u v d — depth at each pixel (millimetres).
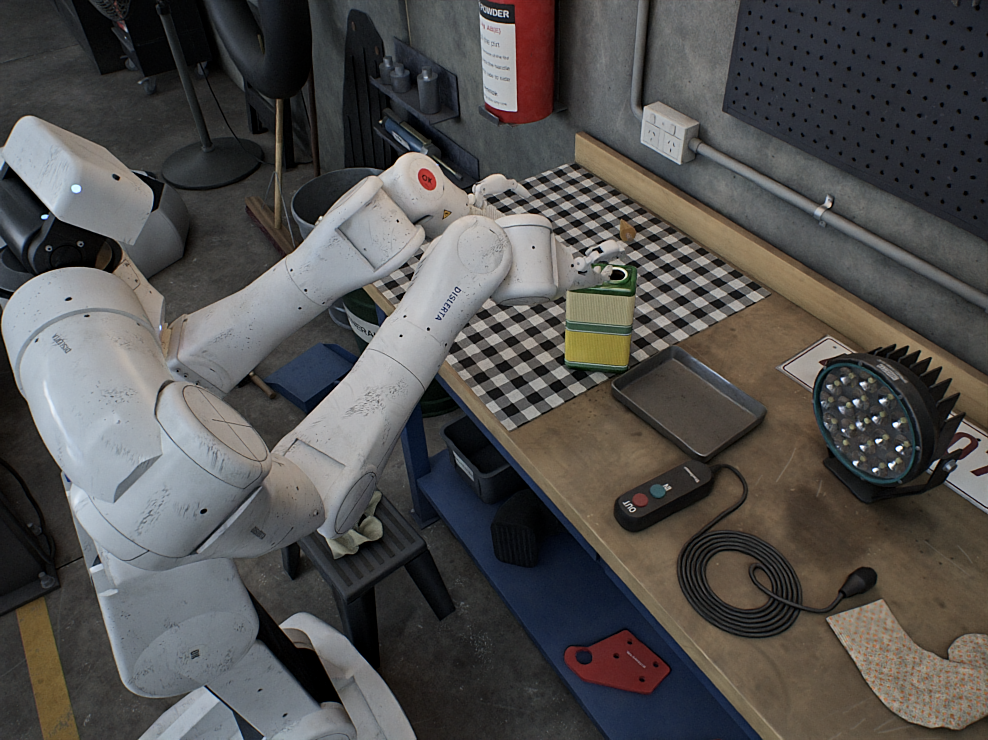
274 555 2127
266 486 582
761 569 1023
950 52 1008
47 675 1907
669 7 1413
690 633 963
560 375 1300
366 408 797
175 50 3336
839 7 1112
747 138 1384
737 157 1422
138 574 775
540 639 1706
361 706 1517
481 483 1894
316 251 909
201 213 3416
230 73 4406
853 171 1203
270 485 617
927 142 1084
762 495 1108
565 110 1816
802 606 971
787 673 922
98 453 499
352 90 2851
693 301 1424
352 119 2953
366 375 814
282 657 1078
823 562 1026
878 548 1038
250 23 2683
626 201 1677
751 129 1368
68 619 2015
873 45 1093
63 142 599
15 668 1924
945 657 927
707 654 943
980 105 1004
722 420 1210
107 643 1962
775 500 1101
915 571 1011
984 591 986
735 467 1146
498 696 1821
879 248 1217
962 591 987
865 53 1108
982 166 1033
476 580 2044
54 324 553
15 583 2054
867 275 1286
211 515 532
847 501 1094
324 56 3019
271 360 2701
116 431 501
